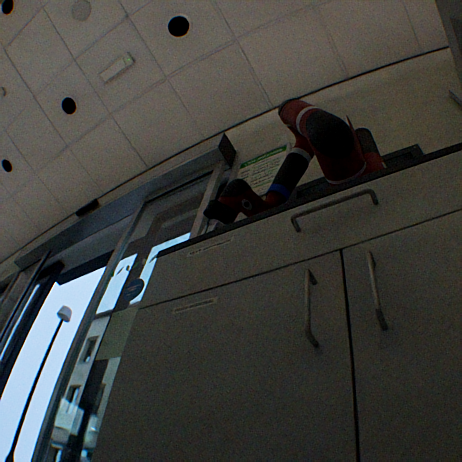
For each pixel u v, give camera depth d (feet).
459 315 1.367
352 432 1.217
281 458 1.250
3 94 7.944
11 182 10.268
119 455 1.544
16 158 9.623
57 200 10.762
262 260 2.258
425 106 5.503
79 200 10.741
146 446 1.537
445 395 1.150
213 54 7.768
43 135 9.118
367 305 1.647
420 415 1.142
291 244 2.245
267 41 7.538
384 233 1.942
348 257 1.938
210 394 1.652
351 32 7.275
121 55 7.687
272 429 1.373
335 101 7.317
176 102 8.600
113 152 9.570
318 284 1.894
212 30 7.363
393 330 1.481
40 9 6.503
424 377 1.250
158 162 9.784
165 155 9.634
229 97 8.509
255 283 2.127
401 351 1.387
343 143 3.184
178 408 1.659
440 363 1.258
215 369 1.763
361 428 1.213
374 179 2.364
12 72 7.627
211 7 6.978
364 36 7.311
